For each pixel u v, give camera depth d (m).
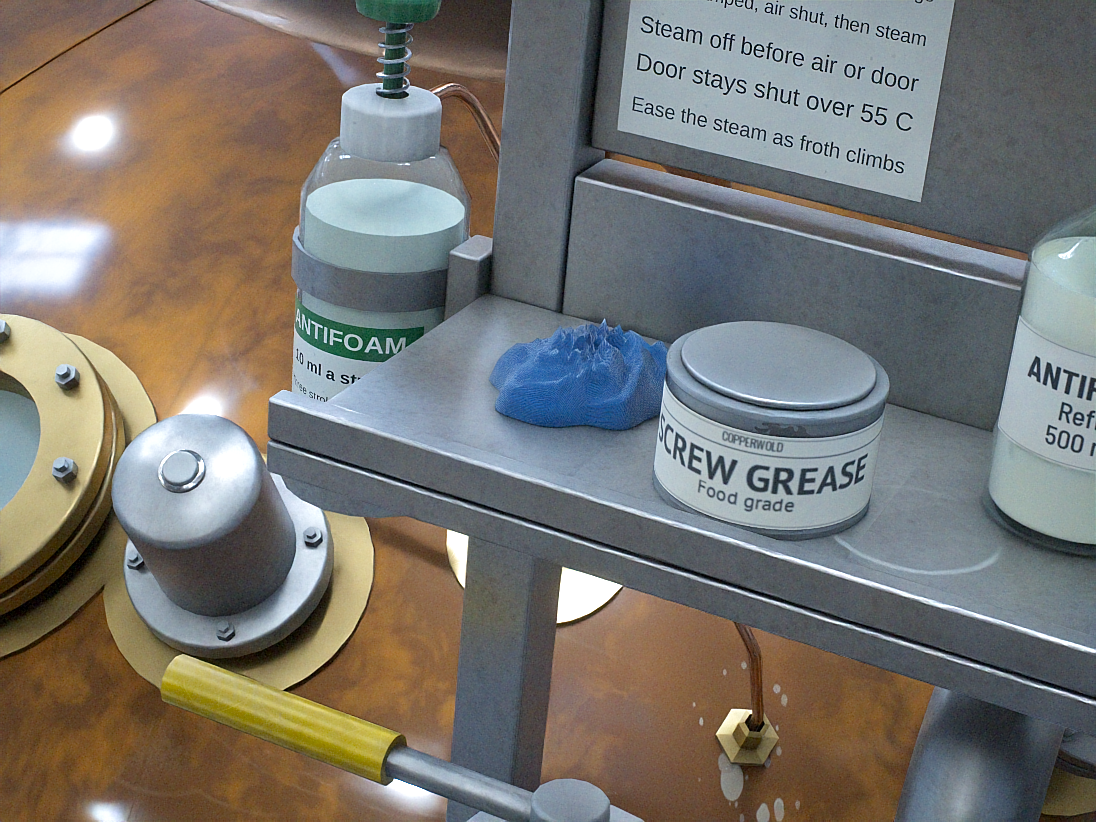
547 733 1.487
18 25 2.039
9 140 1.884
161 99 1.878
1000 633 0.778
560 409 0.932
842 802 1.479
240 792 1.483
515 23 1.002
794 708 1.503
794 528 0.858
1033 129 0.926
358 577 1.540
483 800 1.074
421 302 1.057
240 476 1.416
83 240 1.768
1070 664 0.770
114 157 1.832
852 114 0.959
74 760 1.511
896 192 0.964
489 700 1.158
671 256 1.011
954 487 0.915
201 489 1.410
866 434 0.856
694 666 1.512
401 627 1.525
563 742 1.484
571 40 0.993
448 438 0.915
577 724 1.490
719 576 0.823
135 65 1.926
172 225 1.760
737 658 1.517
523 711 1.156
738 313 1.006
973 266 0.957
